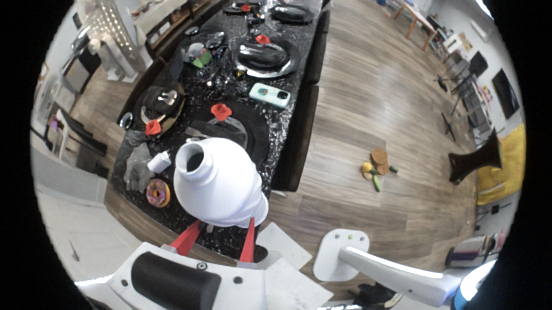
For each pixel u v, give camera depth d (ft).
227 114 2.005
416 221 4.016
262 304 0.207
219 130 1.903
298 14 2.973
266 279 1.650
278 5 3.235
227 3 3.220
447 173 4.783
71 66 2.571
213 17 2.993
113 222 2.868
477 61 2.747
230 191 0.407
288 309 1.165
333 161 4.576
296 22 3.036
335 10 8.185
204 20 2.990
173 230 1.540
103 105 4.583
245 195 0.430
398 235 3.853
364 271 2.181
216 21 2.918
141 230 3.304
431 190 4.453
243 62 2.384
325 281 3.344
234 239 1.601
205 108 2.041
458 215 4.027
